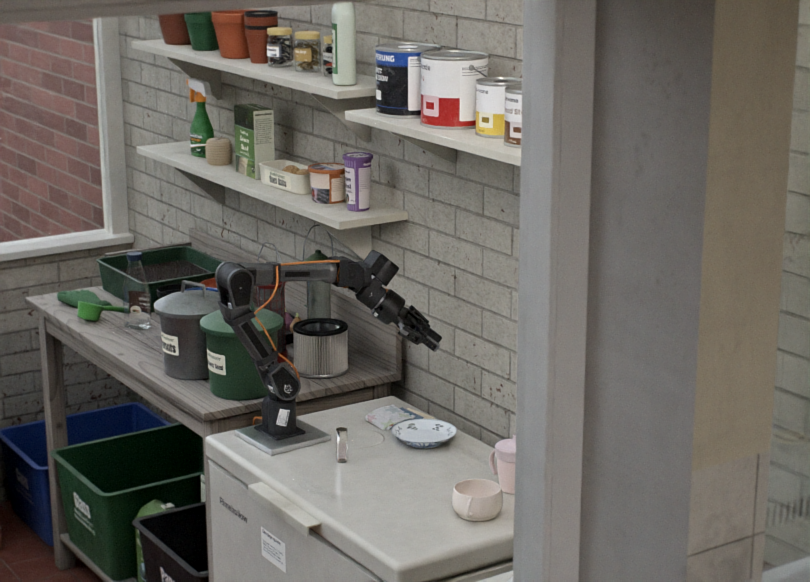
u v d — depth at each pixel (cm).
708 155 177.0
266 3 164.9
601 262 195.5
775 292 188.1
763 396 191.2
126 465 490.3
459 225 374.4
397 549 308.1
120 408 550.7
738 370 187.7
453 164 372.7
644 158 185.9
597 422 201.1
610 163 191.3
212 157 449.1
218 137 476.1
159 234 524.5
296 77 396.0
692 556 190.8
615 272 193.6
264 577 352.5
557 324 197.1
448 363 387.6
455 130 344.4
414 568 302.9
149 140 519.7
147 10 157.9
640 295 190.3
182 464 500.9
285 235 449.3
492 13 350.8
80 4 154.0
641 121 185.4
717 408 187.2
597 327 198.2
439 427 368.1
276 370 356.8
